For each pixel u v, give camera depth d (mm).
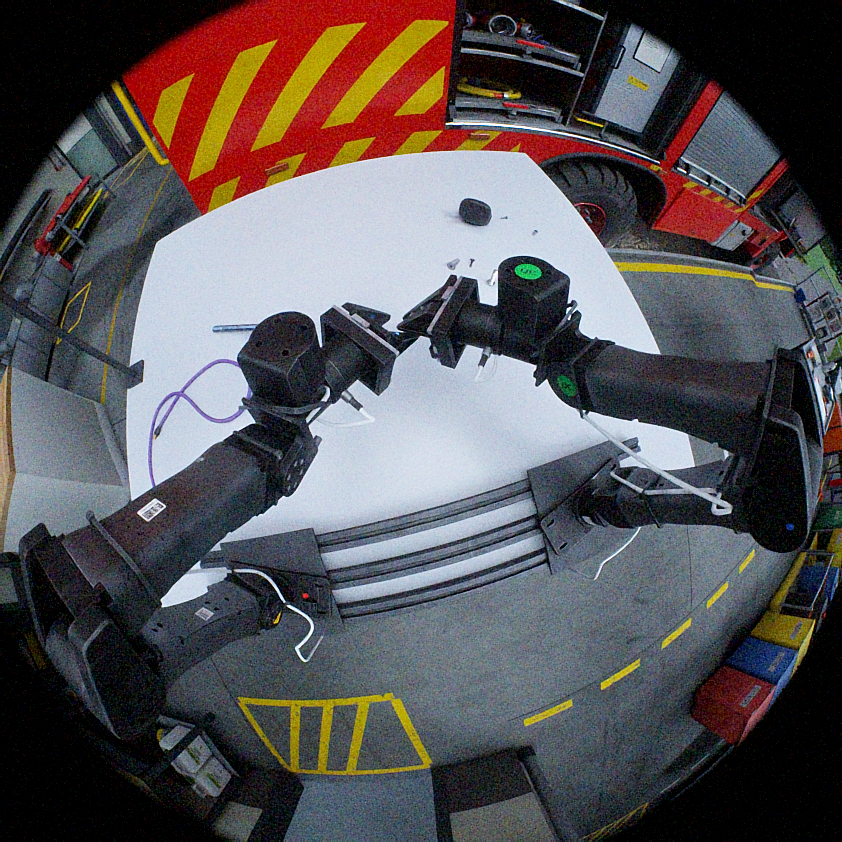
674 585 1214
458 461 513
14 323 983
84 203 1718
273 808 530
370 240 605
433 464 511
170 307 576
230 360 537
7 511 372
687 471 226
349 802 853
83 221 1551
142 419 518
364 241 604
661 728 919
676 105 455
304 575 427
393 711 1092
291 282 581
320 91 517
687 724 874
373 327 331
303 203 638
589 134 820
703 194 998
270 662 1133
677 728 883
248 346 227
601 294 591
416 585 470
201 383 535
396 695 1118
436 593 440
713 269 1753
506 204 643
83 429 1049
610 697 1066
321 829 697
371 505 496
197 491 173
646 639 1147
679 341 1533
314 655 1158
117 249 1724
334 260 593
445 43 390
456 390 537
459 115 779
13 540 404
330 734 1035
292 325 241
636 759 847
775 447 84
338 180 659
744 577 1176
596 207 1401
